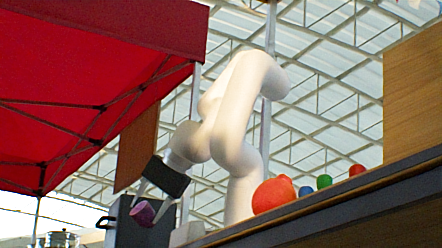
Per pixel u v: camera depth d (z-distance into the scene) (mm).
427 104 1117
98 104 5178
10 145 6210
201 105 1904
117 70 4697
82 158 5414
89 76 4897
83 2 3532
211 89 1907
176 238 1696
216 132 1739
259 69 1755
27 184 6290
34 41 4814
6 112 5941
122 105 4813
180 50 3688
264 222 1262
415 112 1137
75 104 5028
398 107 1175
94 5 3553
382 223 1198
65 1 3495
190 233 1631
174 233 1718
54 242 4704
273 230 1256
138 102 4524
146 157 4088
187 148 1865
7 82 5447
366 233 1264
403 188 980
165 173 1924
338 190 1089
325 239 1321
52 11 3454
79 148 5380
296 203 1184
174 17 3724
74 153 5485
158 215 1933
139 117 4338
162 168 1928
